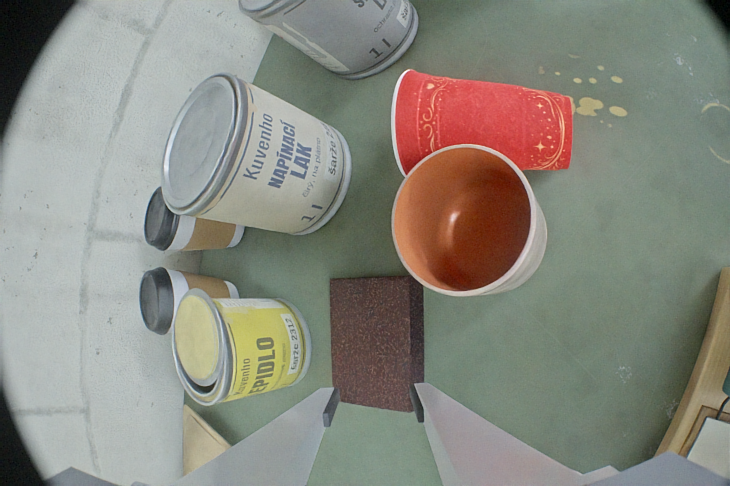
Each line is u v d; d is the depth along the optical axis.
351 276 0.314
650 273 0.202
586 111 0.226
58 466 0.260
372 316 0.272
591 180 0.225
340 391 0.282
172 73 0.319
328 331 0.322
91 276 0.304
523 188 0.232
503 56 0.258
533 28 0.245
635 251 0.208
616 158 0.216
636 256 0.207
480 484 0.051
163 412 0.426
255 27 0.386
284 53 0.384
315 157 0.277
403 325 0.259
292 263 0.347
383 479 0.287
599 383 0.214
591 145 0.225
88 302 0.305
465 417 0.090
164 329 0.296
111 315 0.336
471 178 0.246
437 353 0.273
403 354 0.258
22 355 0.225
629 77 0.208
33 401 0.237
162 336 0.409
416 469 0.273
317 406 0.109
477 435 0.075
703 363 0.163
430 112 0.210
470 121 0.206
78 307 0.293
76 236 0.277
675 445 0.162
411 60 0.299
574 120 0.231
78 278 0.289
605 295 0.217
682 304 0.188
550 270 0.237
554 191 0.238
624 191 0.213
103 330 0.328
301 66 0.366
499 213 0.256
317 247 0.333
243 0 0.227
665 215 0.197
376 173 0.308
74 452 0.288
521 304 0.246
